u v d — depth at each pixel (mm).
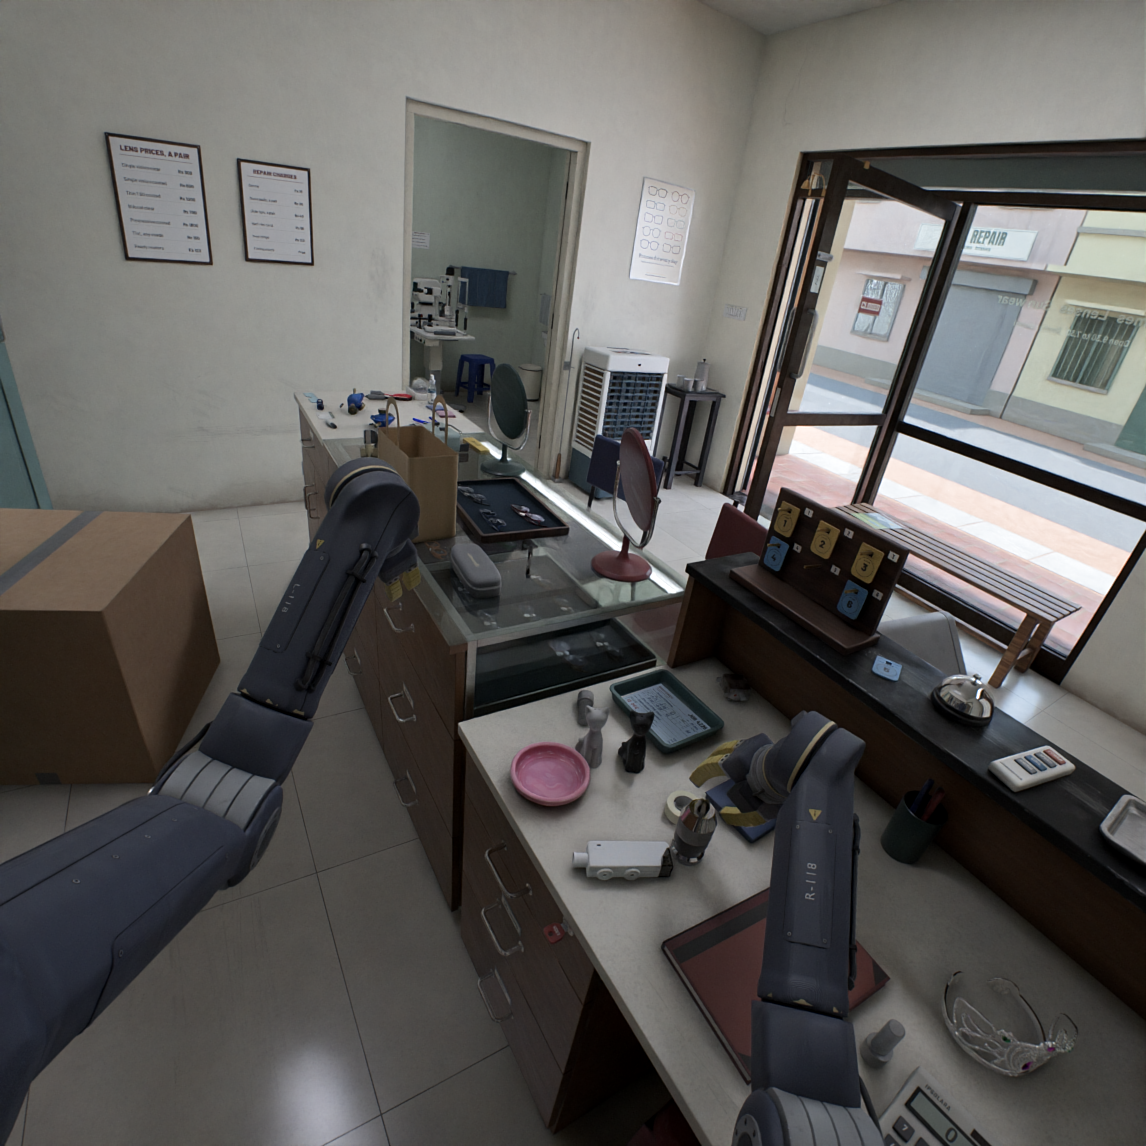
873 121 3102
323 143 2725
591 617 1133
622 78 3264
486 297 6168
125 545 1652
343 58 2597
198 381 2943
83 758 1573
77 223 2403
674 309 4228
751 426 4488
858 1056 617
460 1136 1063
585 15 3006
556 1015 891
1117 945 695
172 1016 1162
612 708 1100
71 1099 1012
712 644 1268
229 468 3224
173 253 2625
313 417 2003
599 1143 1080
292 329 3058
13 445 2396
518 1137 1073
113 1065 1069
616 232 3720
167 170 2467
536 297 6537
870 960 702
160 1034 1130
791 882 522
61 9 2070
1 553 1526
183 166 2489
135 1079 1057
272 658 551
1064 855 740
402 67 2729
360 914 1426
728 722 1105
